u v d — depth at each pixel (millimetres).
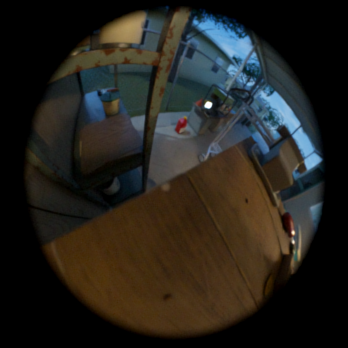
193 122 1603
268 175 158
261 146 3557
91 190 463
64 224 142
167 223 76
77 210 242
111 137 395
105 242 52
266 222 122
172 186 92
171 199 86
